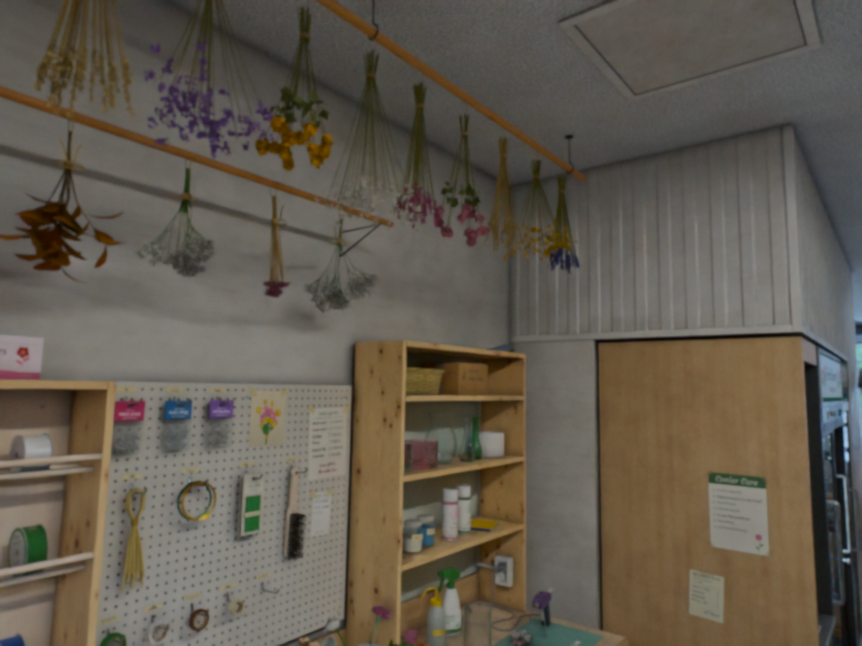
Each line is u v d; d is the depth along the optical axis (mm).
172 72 1108
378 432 2077
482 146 2688
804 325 2436
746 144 2510
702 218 2594
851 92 2161
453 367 2362
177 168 1705
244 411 1794
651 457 2646
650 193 2746
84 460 1293
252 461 1807
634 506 2671
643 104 2271
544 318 3018
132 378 1574
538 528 2925
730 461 2452
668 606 2545
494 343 3002
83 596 1306
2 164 1370
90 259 1508
